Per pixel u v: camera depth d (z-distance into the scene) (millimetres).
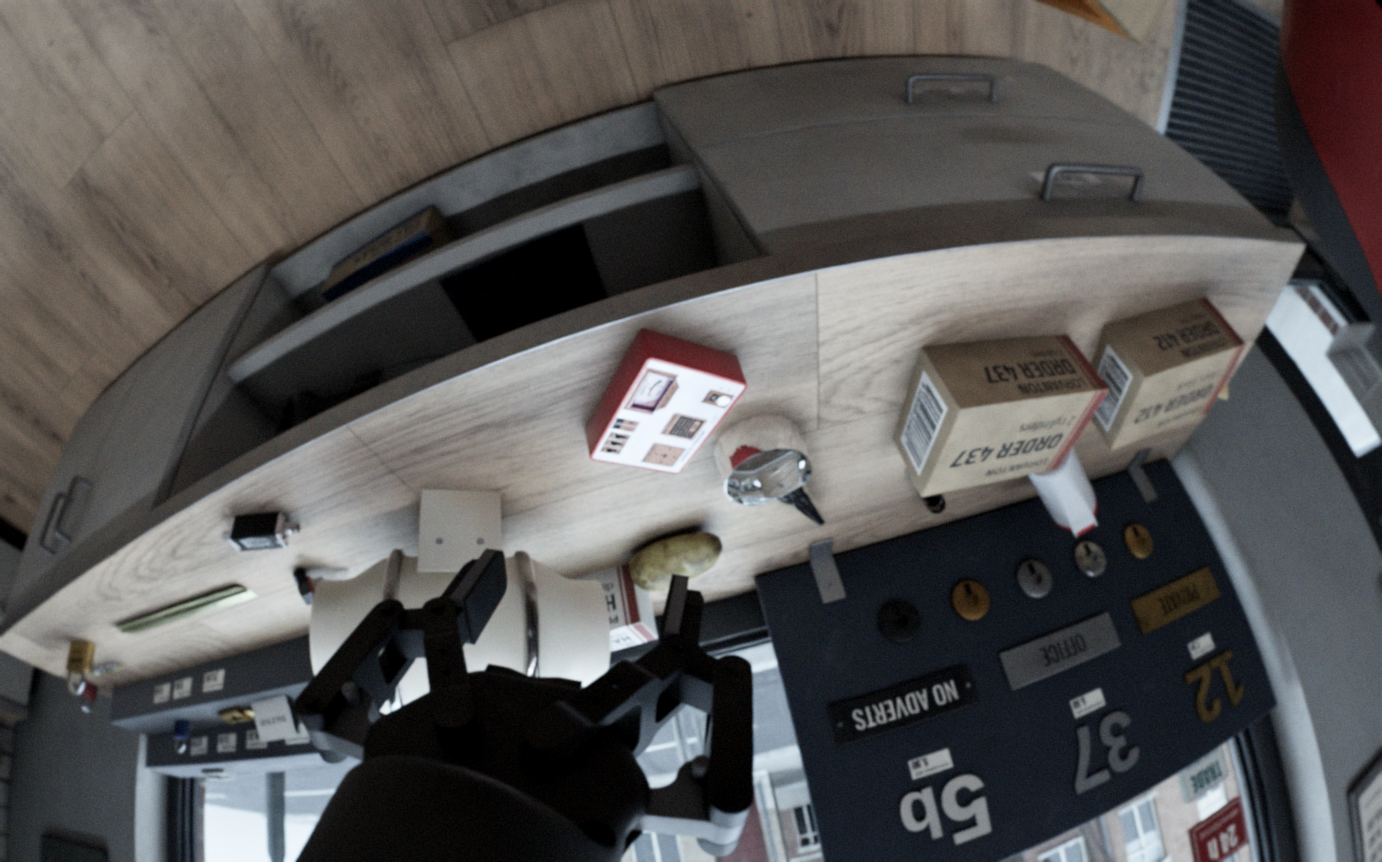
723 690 164
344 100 569
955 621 617
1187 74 461
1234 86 421
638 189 524
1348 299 554
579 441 441
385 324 613
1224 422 574
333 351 625
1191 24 346
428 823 94
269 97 515
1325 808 297
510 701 157
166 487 480
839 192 387
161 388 607
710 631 750
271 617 604
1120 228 290
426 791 100
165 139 487
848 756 584
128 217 565
